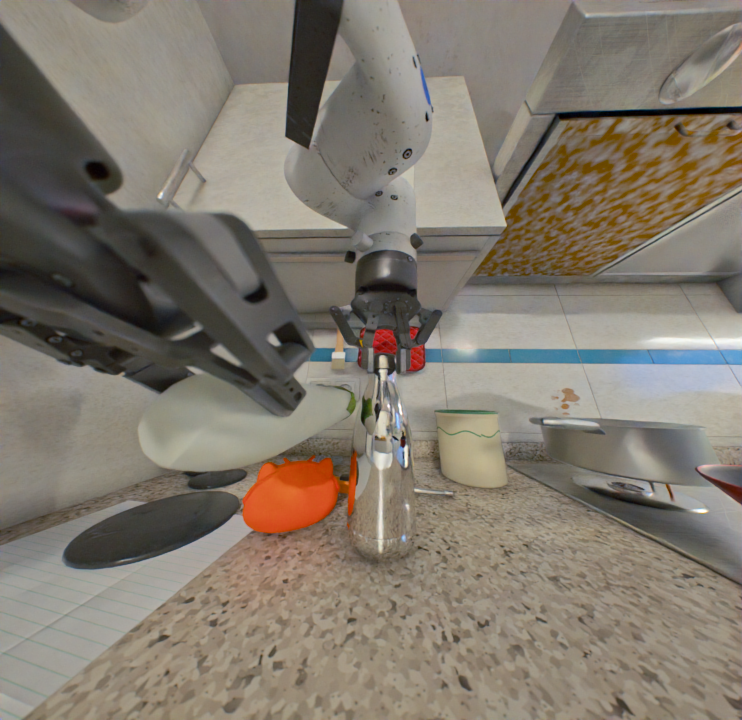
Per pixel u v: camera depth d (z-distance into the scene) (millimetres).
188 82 396
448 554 180
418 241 214
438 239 348
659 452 254
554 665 105
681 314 612
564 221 426
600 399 534
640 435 265
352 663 104
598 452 286
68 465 249
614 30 212
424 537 202
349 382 559
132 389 312
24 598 135
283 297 61
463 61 592
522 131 294
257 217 344
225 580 151
